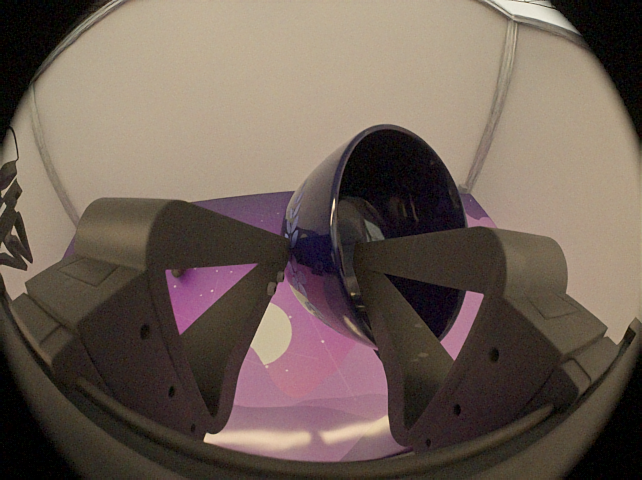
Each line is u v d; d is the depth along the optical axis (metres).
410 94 0.525
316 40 0.400
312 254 0.081
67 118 0.311
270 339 0.420
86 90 0.289
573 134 0.271
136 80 0.355
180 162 0.584
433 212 0.143
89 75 0.259
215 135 0.550
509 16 0.236
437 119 0.585
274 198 0.707
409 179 0.138
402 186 0.145
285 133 0.586
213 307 0.060
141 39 0.269
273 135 0.585
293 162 0.659
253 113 0.527
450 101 0.536
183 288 0.481
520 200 0.540
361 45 0.416
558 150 0.345
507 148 0.549
